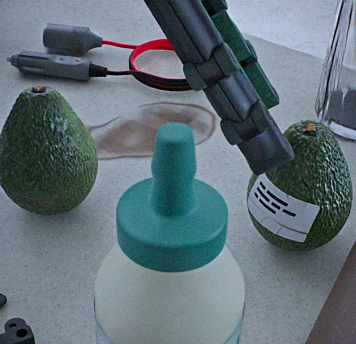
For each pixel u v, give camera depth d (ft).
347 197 1.511
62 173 1.532
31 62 2.111
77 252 1.592
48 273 1.538
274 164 1.366
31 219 1.666
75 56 2.260
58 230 1.643
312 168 1.451
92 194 1.747
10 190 1.569
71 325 1.432
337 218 1.509
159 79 2.096
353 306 1.454
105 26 2.428
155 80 2.109
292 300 1.517
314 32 7.825
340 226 1.539
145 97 2.097
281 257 1.615
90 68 2.116
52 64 2.108
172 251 0.837
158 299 0.880
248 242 1.647
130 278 0.890
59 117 1.509
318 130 1.460
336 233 1.550
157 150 0.813
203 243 0.845
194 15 1.186
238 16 8.022
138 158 1.869
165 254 0.840
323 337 1.360
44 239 1.617
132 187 0.909
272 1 8.380
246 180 1.823
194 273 0.880
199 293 0.888
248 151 1.346
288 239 1.524
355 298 1.467
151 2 1.180
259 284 1.548
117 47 2.319
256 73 1.506
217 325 0.911
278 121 2.038
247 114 1.279
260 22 7.937
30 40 2.326
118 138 1.927
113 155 1.873
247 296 1.519
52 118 1.501
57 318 1.444
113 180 1.793
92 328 1.429
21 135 1.501
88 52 2.284
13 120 1.512
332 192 1.476
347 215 1.543
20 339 1.347
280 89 2.173
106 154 1.875
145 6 2.563
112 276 0.915
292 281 1.560
